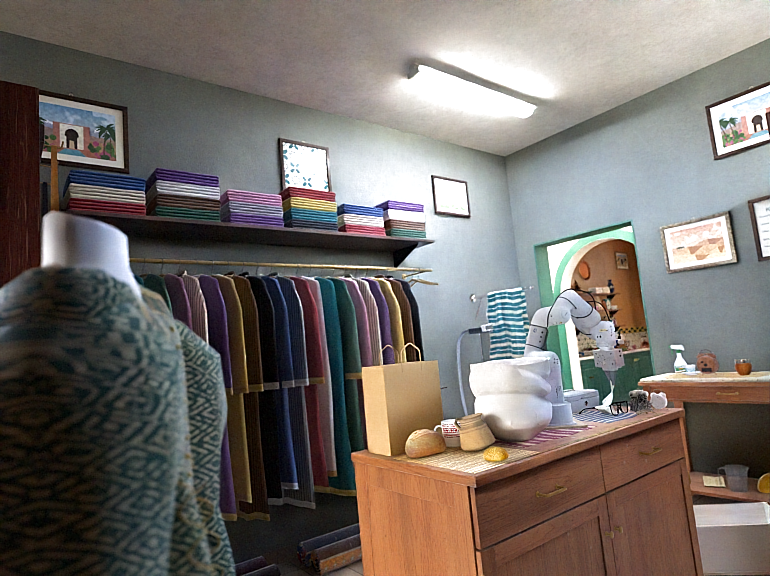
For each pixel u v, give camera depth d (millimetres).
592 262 8814
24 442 438
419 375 1829
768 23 3173
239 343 2596
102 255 596
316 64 3180
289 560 3127
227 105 3332
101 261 593
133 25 2673
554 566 1531
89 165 2762
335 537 3142
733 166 3501
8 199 1519
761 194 3373
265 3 2597
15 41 2656
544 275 4813
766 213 3343
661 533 1929
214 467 695
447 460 1556
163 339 530
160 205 2655
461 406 4204
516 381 1685
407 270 3670
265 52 3010
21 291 525
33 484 429
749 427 3425
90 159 2780
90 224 595
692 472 3640
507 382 1690
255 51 2991
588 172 4357
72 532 428
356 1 2642
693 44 3336
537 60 3361
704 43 3336
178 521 520
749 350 3426
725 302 3538
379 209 3545
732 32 3237
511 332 4097
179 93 3148
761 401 2964
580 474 1666
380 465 1680
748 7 2991
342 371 2977
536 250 4795
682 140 3761
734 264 3496
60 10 2517
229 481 2492
